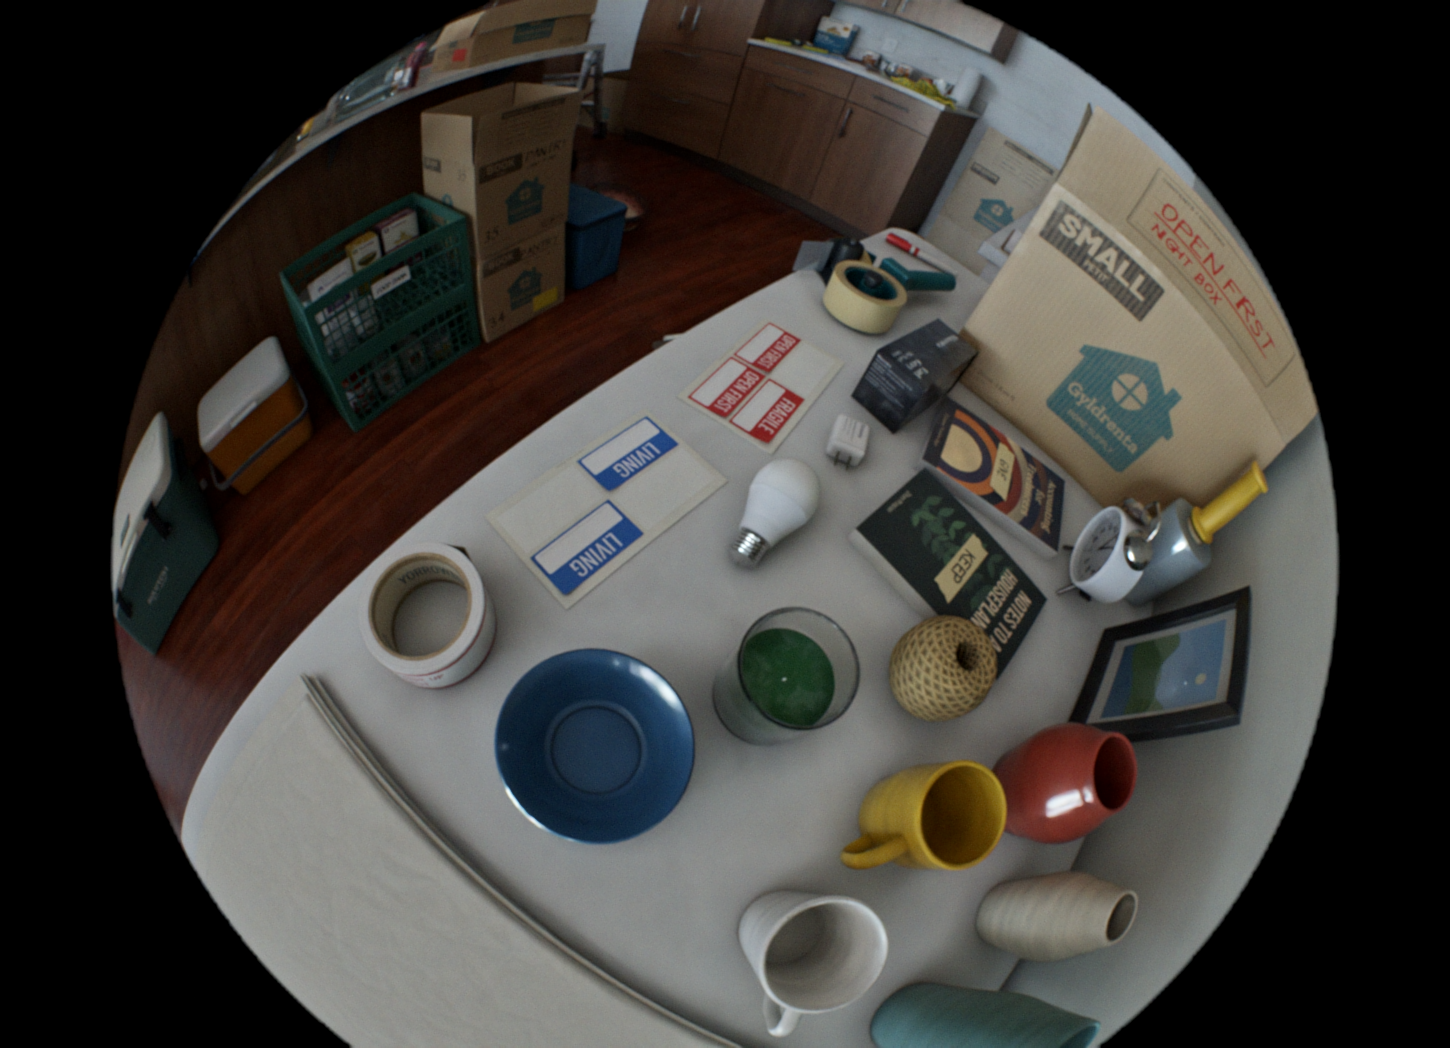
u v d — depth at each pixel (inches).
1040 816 12.58
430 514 16.06
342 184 35.82
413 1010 8.39
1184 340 14.42
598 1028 9.76
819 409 21.47
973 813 13.12
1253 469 12.88
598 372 57.92
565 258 59.68
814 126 68.34
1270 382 10.90
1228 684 10.83
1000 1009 7.80
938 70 58.59
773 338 22.88
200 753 28.72
